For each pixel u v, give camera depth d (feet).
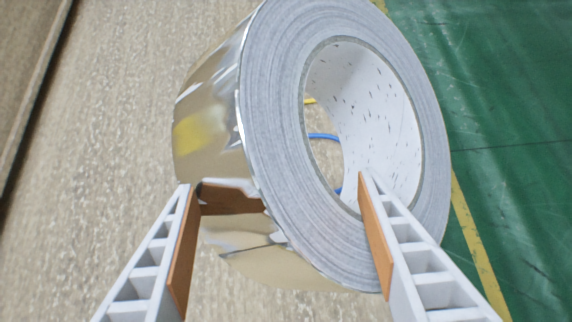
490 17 6.693
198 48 2.276
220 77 0.430
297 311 1.440
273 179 0.402
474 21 6.628
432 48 6.230
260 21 0.435
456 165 4.954
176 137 0.498
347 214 0.465
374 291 0.469
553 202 4.642
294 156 0.428
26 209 1.684
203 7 2.505
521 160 4.991
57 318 1.426
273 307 1.448
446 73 5.903
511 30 6.492
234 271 1.527
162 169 1.799
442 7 6.855
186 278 0.394
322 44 0.500
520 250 4.304
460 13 6.756
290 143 0.428
